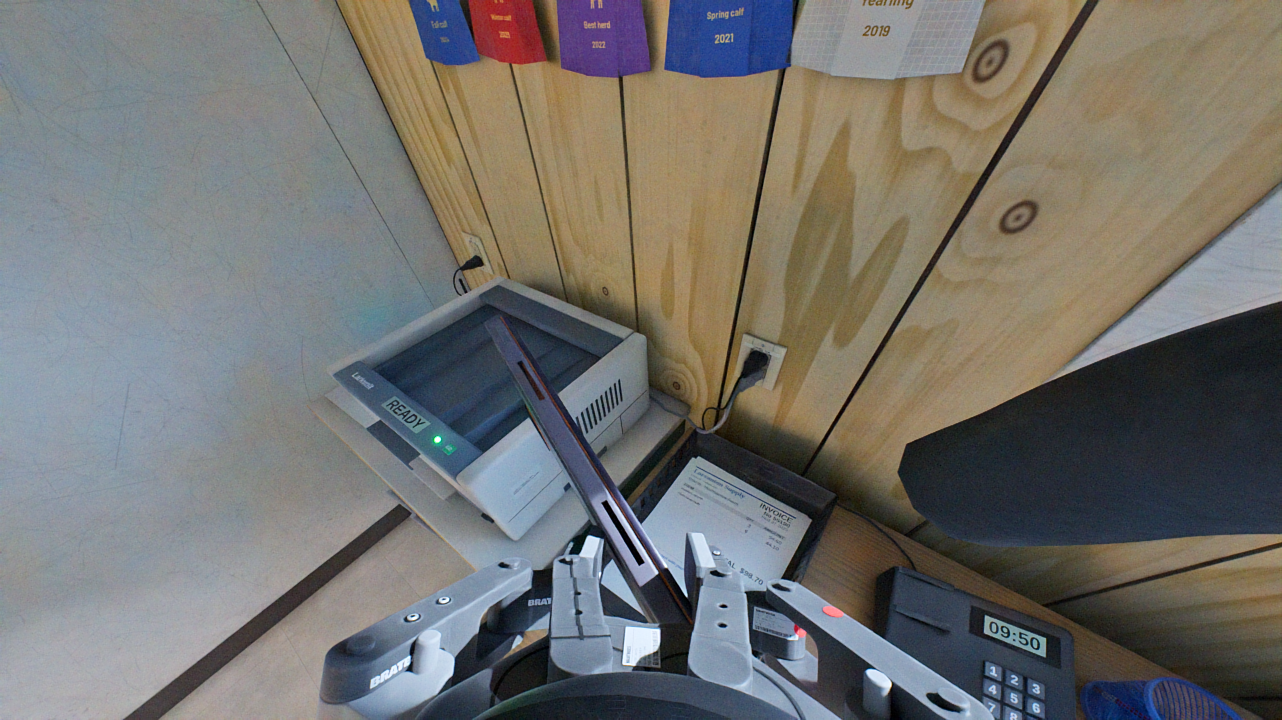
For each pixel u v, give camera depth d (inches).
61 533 29.69
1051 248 14.18
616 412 29.83
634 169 22.53
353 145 32.79
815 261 19.75
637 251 26.69
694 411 35.69
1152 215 12.29
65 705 34.86
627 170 23.11
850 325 20.91
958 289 16.79
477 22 21.34
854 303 19.98
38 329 24.70
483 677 3.14
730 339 27.11
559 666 2.88
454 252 43.73
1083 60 11.18
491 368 28.27
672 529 25.84
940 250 16.67
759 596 5.00
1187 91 10.53
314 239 33.64
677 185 21.55
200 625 40.93
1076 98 11.69
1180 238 12.25
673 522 26.17
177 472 33.55
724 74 15.92
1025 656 18.59
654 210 23.59
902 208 16.09
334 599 49.60
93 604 33.15
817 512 26.28
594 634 3.29
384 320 41.49
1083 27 10.83
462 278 46.43
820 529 23.69
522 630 4.78
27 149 21.72
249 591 43.43
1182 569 19.10
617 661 3.42
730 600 4.15
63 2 20.66
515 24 20.00
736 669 2.97
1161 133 11.20
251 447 37.11
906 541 24.79
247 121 27.59
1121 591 21.70
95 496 30.23
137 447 30.83
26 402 25.62
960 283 16.60
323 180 32.32
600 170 24.05
